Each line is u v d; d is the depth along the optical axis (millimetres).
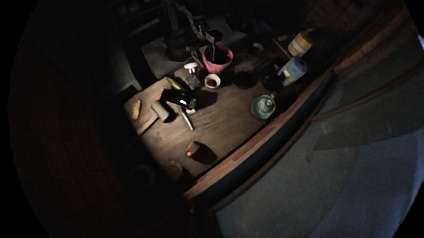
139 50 1635
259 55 790
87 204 166
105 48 654
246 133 629
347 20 949
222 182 320
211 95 656
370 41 263
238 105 664
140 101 566
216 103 648
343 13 934
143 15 1592
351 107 226
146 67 1575
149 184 445
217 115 631
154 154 531
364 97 185
